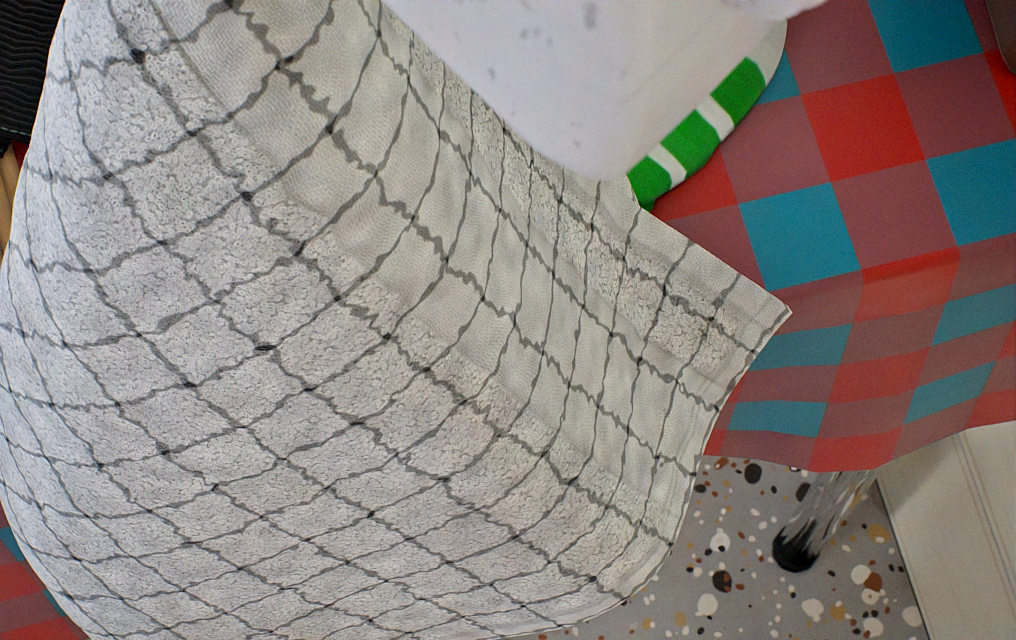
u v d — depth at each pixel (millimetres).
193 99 351
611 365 533
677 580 1311
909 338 621
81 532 507
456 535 518
